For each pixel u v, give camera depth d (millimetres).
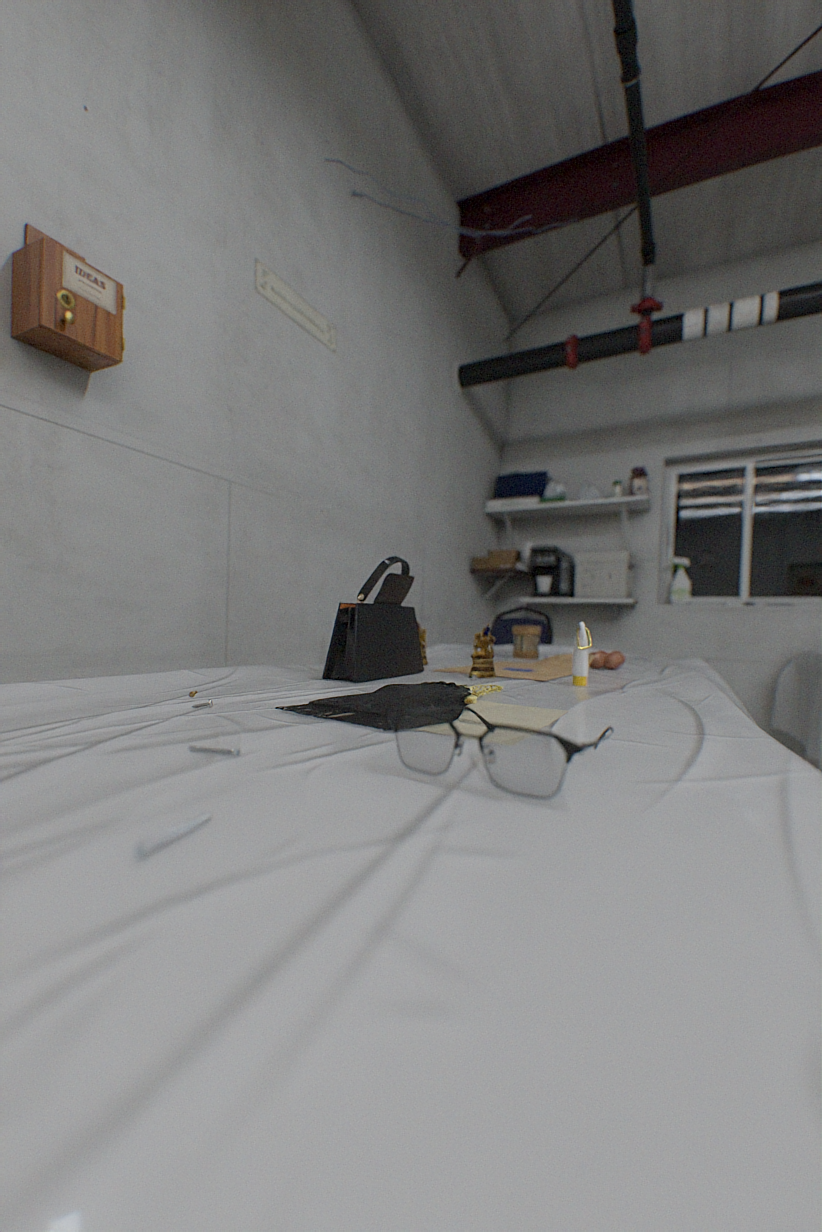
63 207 1083
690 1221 93
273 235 1604
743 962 168
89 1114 114
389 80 2149
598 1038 137
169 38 1279
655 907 203
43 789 318
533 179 2590
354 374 1993
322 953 169
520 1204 98
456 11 1914
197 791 319
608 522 3209
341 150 1887
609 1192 99
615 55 2036
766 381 2917
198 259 1371
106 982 155
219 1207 97
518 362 2636
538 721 571
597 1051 133
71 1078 122
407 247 2319
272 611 1636
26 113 1016
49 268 965
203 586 1404
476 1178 103
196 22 1343
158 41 1253
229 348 1464
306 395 1753
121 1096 118
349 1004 148
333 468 1893
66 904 195
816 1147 105
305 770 368
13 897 197
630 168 2414
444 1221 95
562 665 1265
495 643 2761
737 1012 146
